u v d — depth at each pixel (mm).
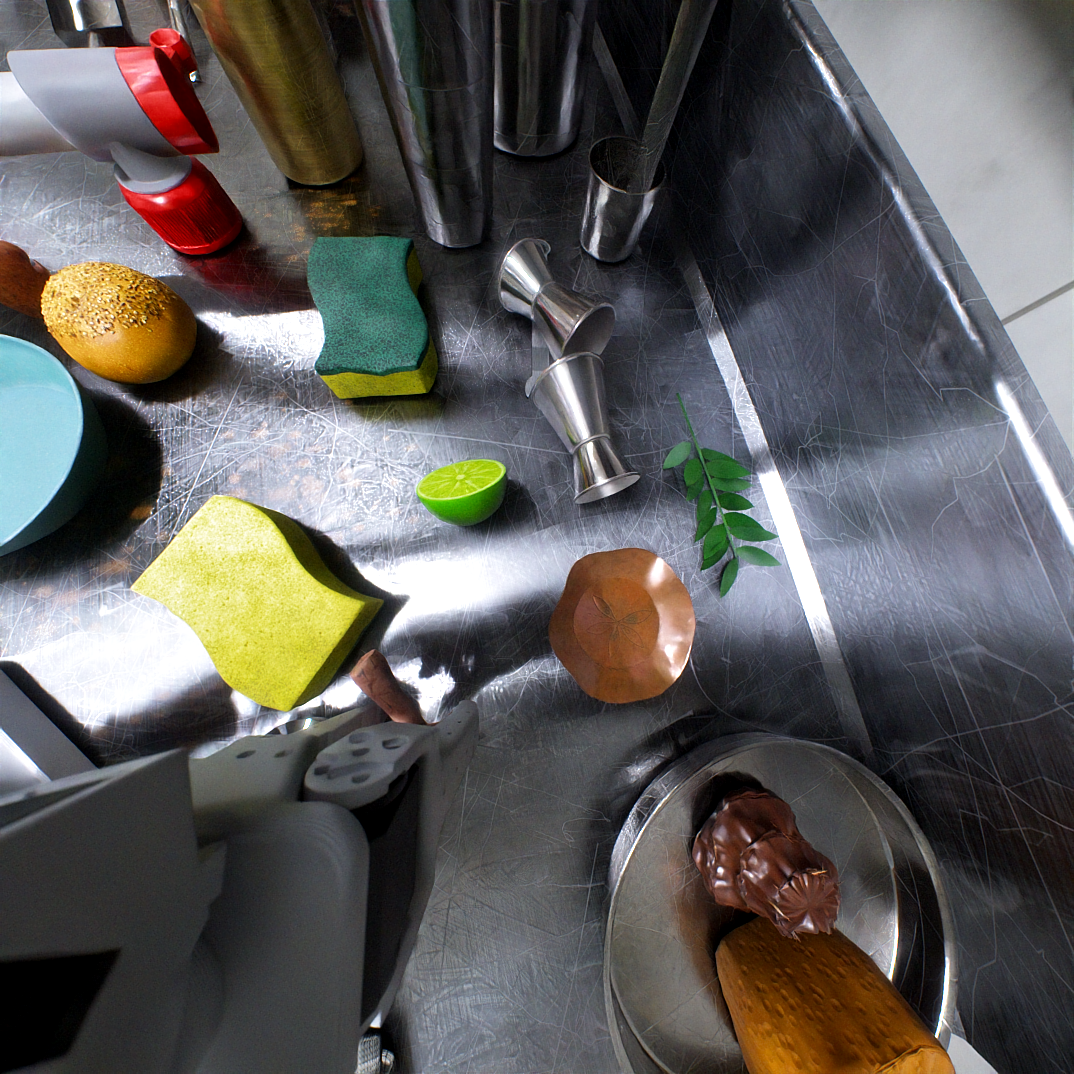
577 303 154
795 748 166
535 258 163
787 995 117
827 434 156
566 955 140
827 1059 101
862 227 124
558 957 139
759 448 195
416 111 140
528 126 210
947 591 122
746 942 138
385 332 159
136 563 152
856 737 168
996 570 108
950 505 116
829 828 160
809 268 146
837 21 129
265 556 133
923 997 138
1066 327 95
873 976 116
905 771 149
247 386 175
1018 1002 121
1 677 134
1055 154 90
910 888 151
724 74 163
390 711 117
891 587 141
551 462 184
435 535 170
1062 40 84
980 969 132
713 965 143
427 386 177
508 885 143
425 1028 130
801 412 166
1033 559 99
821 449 160
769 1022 113
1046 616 98
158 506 158
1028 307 101
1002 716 113
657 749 160
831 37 126
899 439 128
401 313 161
